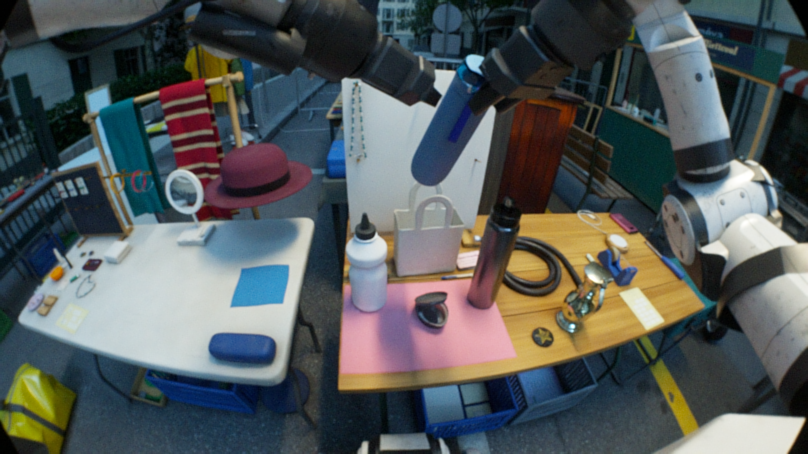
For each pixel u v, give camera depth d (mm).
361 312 661
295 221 964
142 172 680
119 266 701
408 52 267
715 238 170
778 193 1588
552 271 771
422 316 658
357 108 677
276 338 586
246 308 645
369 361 556
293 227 935
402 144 746
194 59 2314
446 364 555
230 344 510
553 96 1310
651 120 2493
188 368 485
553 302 697
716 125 154
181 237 820
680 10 149
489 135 752
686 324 778
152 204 919
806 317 55
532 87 278
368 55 259
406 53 265
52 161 1883
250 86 3013
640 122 2616
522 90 277
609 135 3216
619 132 3018
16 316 890
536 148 1522
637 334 586
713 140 160
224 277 724
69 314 492
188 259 769
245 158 666
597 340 587
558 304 690
